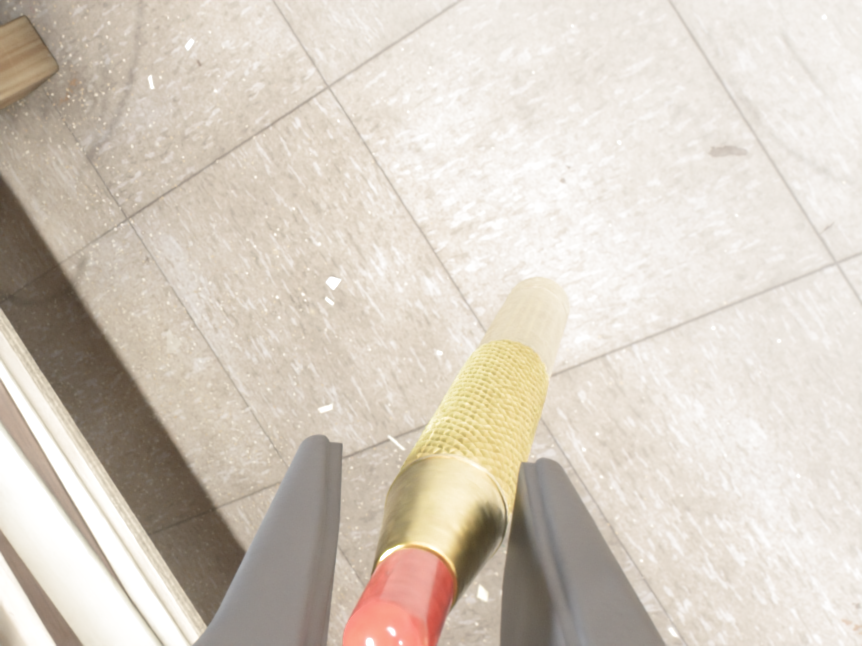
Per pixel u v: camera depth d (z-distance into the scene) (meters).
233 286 1.605
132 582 1.586
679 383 1.329
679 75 1.216
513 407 0.154
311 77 1.435
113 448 1.832
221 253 1.596
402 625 0.099
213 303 1.632
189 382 1.705
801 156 1.183
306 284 1.542
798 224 1.206
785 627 1.364
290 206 1.514
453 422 0.142
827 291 1.214
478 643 1.599
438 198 1.403
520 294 0.226
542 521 0.117
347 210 1.473
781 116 1.180
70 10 1.586
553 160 1.315
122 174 1.637
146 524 1.852
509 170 1.346
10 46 1.600
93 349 1.781
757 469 1.316
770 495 1.319
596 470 1.419
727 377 1.298
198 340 1.669
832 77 1.144
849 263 1.194
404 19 1.348
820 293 1.218
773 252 1.228
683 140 1.236
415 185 1.413
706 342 1.297
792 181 1.195
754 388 1.287
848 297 1.206
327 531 0.115
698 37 1.194
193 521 1.797
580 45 1.257
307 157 1.476
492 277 1.402
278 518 0.115
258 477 1.699
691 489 1.365
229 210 1.565
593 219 1.315
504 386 0.160
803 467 1.289
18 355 1.563
